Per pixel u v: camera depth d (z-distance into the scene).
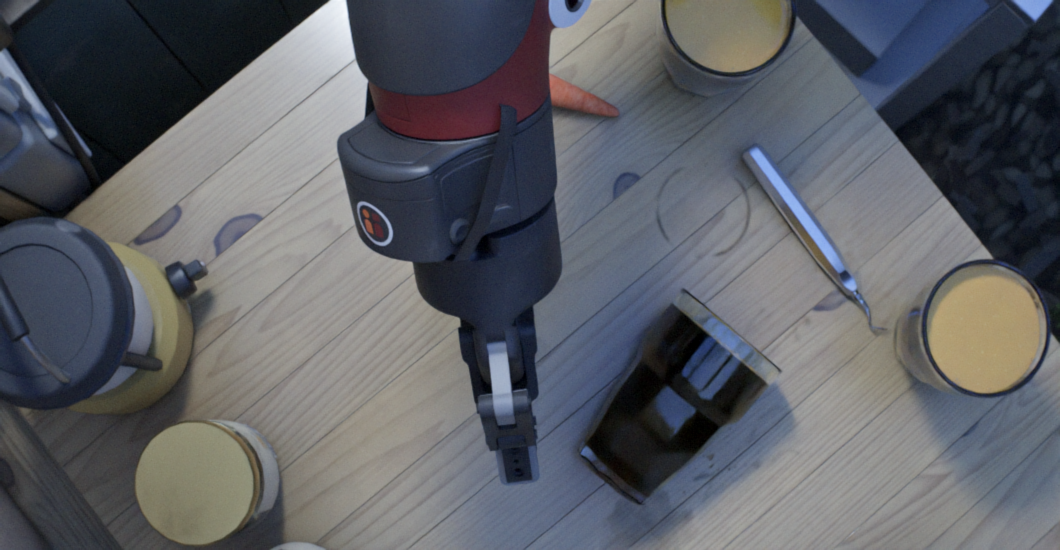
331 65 0.984
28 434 0.988
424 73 0.647
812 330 0.974
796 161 0.985
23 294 0.780
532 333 0.762
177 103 1.416
